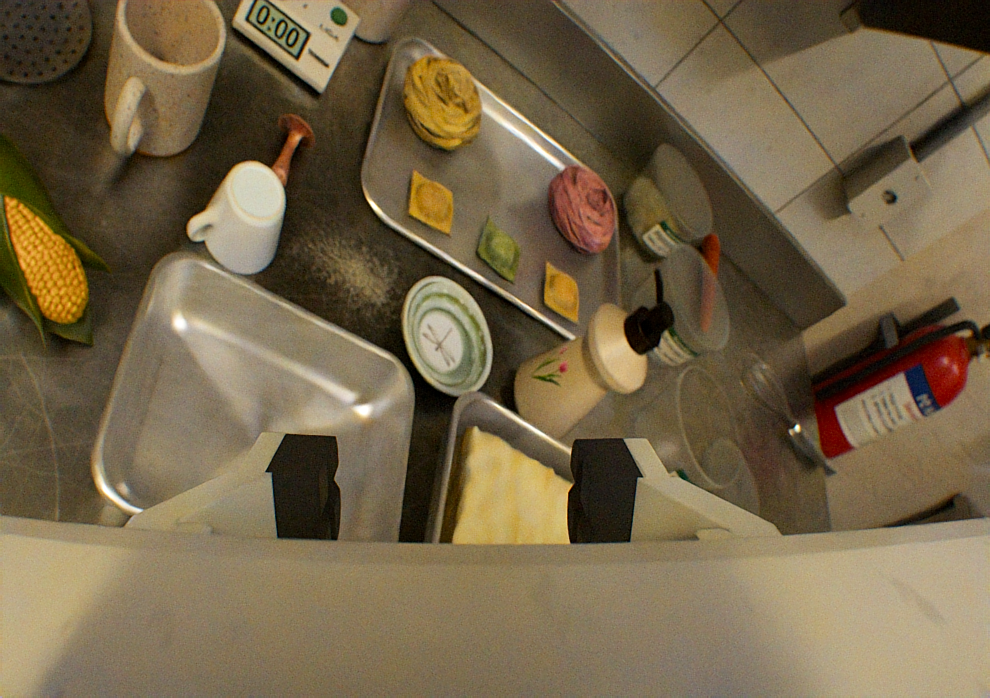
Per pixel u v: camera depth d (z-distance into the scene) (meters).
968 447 1.388
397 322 0.549
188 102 0.425
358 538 0.451
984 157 0.782
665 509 0.097
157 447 0.391
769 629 0.054
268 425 0.445
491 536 0.480
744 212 0.926
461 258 0.621
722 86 0.797
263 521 0.099
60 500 0.344
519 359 0.625
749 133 0.845
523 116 0.739
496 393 0.591
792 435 0.922
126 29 0.379
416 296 0.548
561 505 0.538
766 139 0.846
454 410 0.492
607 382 0.512
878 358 1.088
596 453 0.110
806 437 0.921
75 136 0.419
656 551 0.067
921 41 0.683
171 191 0.456
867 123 0.791
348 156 0.578
